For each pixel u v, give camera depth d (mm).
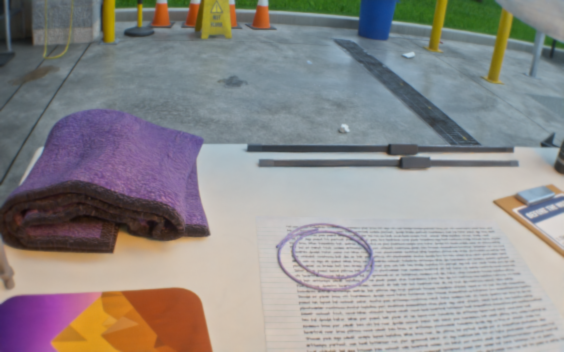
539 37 4517
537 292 491
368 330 430
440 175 727
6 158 2076
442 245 562
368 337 422
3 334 360
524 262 541
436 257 539
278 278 485
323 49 4430
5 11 3562
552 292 492
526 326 441
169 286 456
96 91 2947
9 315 381
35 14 3782
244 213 583
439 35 4950
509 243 576
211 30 4370
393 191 668
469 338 426
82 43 4016
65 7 3836
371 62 4231
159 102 2856
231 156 711
